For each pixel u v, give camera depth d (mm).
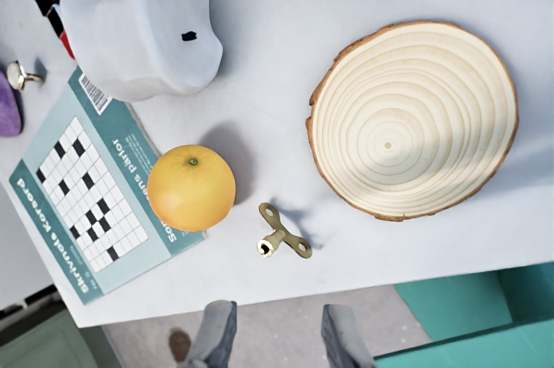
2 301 1058
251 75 220
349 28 183
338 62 182
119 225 339
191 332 1590
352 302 1098
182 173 199
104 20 178
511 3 148
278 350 1337
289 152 224
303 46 198
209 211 210
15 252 1101
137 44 169
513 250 177
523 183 166
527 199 167
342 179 201
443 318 950
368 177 193
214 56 214
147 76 183
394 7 170
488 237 181
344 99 186
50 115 339
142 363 1916
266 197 244
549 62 148
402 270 210
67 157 348
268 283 269
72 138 333
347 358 101
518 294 701
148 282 352
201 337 108
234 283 288
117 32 174
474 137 161
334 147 197
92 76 199
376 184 192
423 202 182
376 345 1103
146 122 281
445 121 165
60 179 367
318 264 240
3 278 1065
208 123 250
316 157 205
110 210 339
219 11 218
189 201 200
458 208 184
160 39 168
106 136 306
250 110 229
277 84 213
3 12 332
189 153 208
